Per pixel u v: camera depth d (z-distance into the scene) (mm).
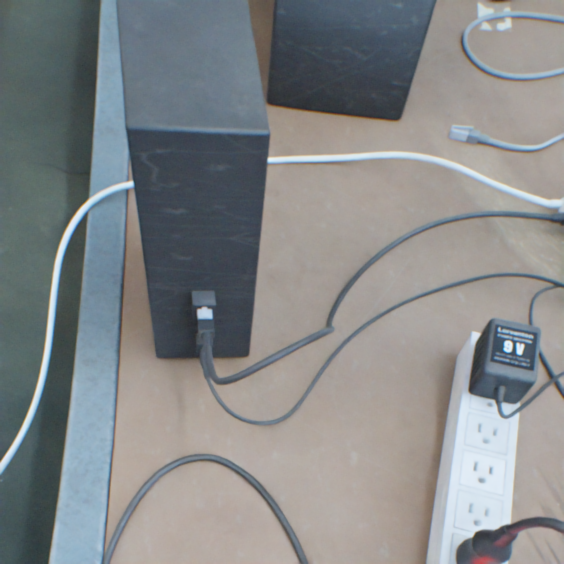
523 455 533
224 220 423
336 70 707
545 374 581
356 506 492
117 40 763
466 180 710
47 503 1430
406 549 477
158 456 496
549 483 521
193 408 523
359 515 488
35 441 1509
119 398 520
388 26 673
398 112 741
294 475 500
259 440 514
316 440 520
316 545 470
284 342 571
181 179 394
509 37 846
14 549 1368
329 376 557
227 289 478
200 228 427
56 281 631
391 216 672
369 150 721
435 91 783
